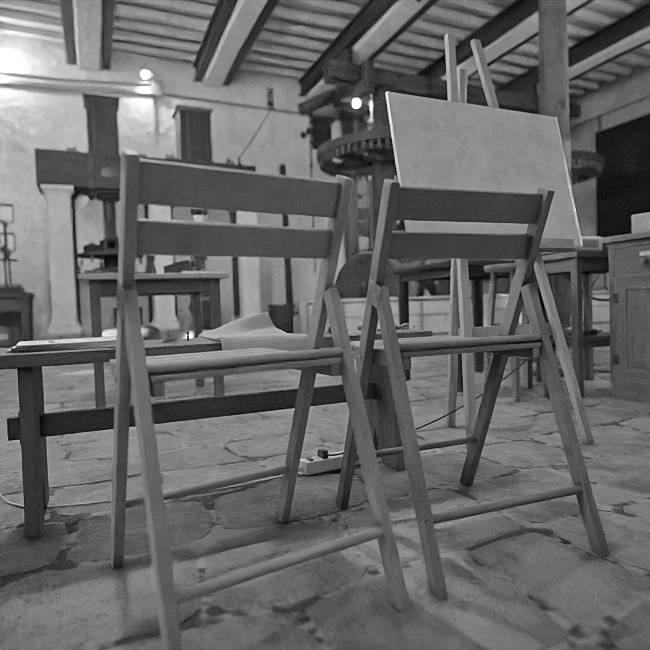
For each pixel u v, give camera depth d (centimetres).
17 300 612.1
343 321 105.3
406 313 361.6
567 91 421.7
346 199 101.7
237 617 92.7
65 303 597.5
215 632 88.4
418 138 184.8
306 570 107.6
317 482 160.6
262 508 141.5
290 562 84.8
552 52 419.1
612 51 691.3
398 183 104.6
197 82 745.3
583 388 280.6
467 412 173.5
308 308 673.2
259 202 94.0
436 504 140.0
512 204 117.5
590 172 801.3
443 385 338.1
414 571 105.5
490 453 184.8
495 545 115.9
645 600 93.6
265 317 176.4
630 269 264.8
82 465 187.4
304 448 199.5
